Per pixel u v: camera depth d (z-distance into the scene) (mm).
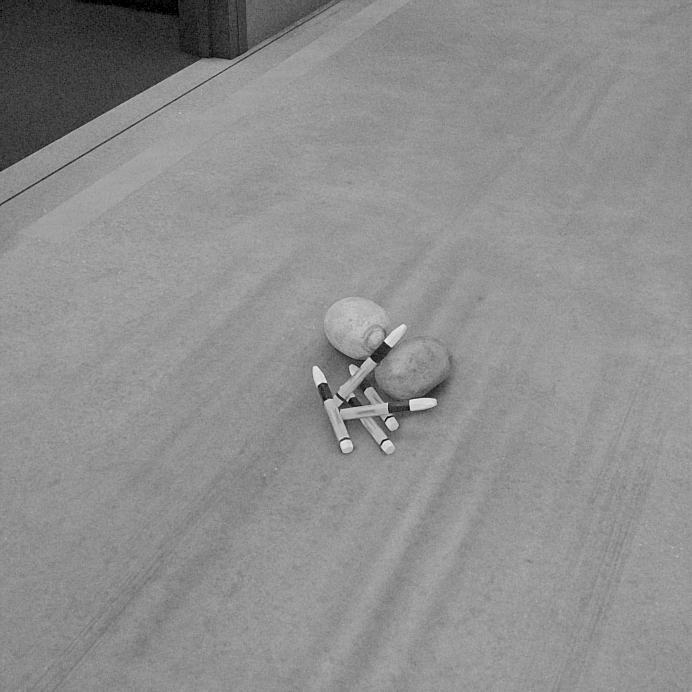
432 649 806
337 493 959
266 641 809
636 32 2266
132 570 870
